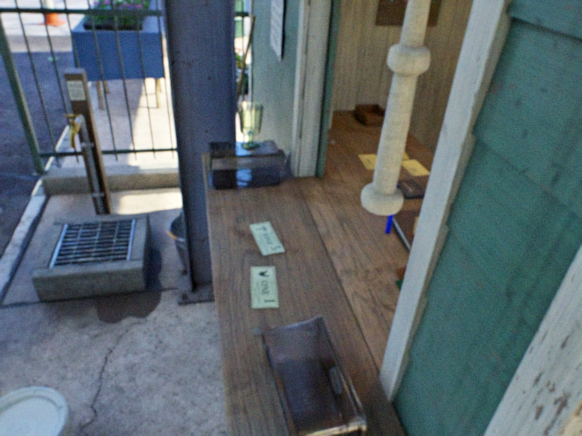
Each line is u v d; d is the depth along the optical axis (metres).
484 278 0.609
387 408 0.917
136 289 2.418
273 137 2.170
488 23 0.536
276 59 1.929
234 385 0.942
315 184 1.665
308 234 1.403
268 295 1.168
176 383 1.979
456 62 2.969
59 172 3.199
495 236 0.571
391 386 0.908
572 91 0.444
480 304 0.618
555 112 0.464
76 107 2.375
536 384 0.501
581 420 0.467
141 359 2.074
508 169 0.547
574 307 0.441
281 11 1.713
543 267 0.495
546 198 0.490
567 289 0.448
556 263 0.478
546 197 0.490
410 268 0.786
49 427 1.538
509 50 0.528
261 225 1.424
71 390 1.924
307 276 1.239
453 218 0.659
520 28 0.511
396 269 1.284
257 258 1.292
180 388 1.960
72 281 2.304
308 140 1.633
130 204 3.138
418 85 3.004
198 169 2.098
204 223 2.271
